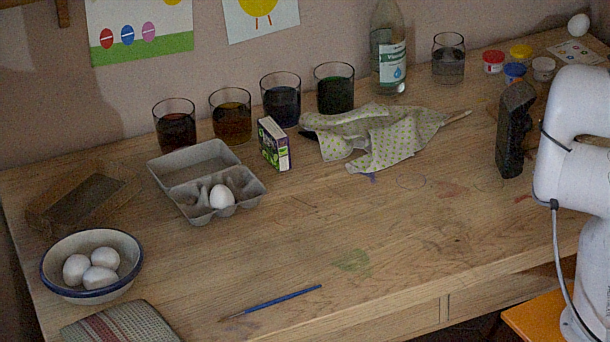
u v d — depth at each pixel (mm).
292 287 1836
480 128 2189
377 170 2087
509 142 2001
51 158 2184
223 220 1993
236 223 1984
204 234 1963
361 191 2041
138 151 2187
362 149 2152
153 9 2110
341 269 1866
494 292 1957
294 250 1914
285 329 1758
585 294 1663
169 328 1744
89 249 1924
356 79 2373
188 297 1830
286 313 1786
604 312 1659
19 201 2073
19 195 2088
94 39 2095
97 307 1822
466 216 1965
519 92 1983
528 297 2001
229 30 2195
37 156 2178
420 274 1845
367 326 1880
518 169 2049
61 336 1770
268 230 1962
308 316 1777
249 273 1871
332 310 1786
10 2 1815
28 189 2103
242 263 1893
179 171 2121
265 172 2106
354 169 2095
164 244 1946
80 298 1806
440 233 1930
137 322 1755
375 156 2093
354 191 2042
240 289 1839
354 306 1792
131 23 2107
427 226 1948
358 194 2034
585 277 1649
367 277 1846
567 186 1569
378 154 2097
